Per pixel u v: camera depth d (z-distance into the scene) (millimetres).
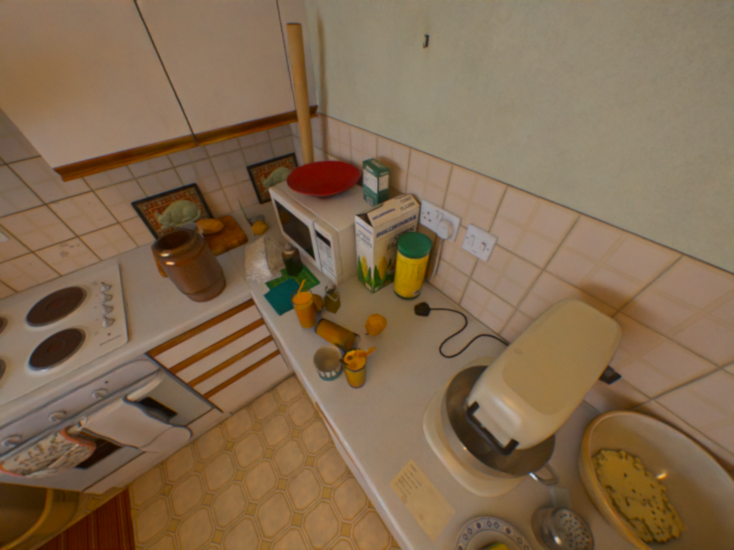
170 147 879
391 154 854
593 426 538
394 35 658
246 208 1453
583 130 452
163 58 742
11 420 751
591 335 441
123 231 1178
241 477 1342
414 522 541
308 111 971
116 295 1026
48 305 988
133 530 1214
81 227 1080
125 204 1126
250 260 1086
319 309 901
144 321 940
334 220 870
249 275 1064
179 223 1275
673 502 519
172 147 883
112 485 1206
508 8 457
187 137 878
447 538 522
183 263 846
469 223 730
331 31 825
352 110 919
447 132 664
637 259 467
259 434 1478
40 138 689
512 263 678
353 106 905
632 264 476
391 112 782
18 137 848
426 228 880
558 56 434
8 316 972
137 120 784
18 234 977
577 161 479
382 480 593
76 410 867
